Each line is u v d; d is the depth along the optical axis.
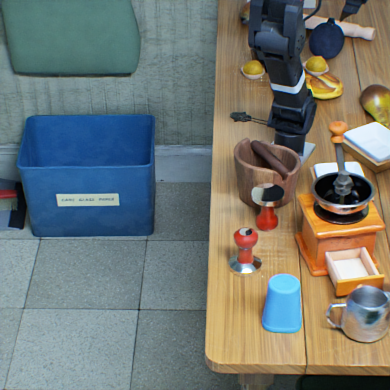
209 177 3.207
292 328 1.694
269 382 1.766
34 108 3.059
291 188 1.940
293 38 1.767
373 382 1.945
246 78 2.355
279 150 1.977
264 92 2.305
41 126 3.046
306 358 1.656
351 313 1.645
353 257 1.813
